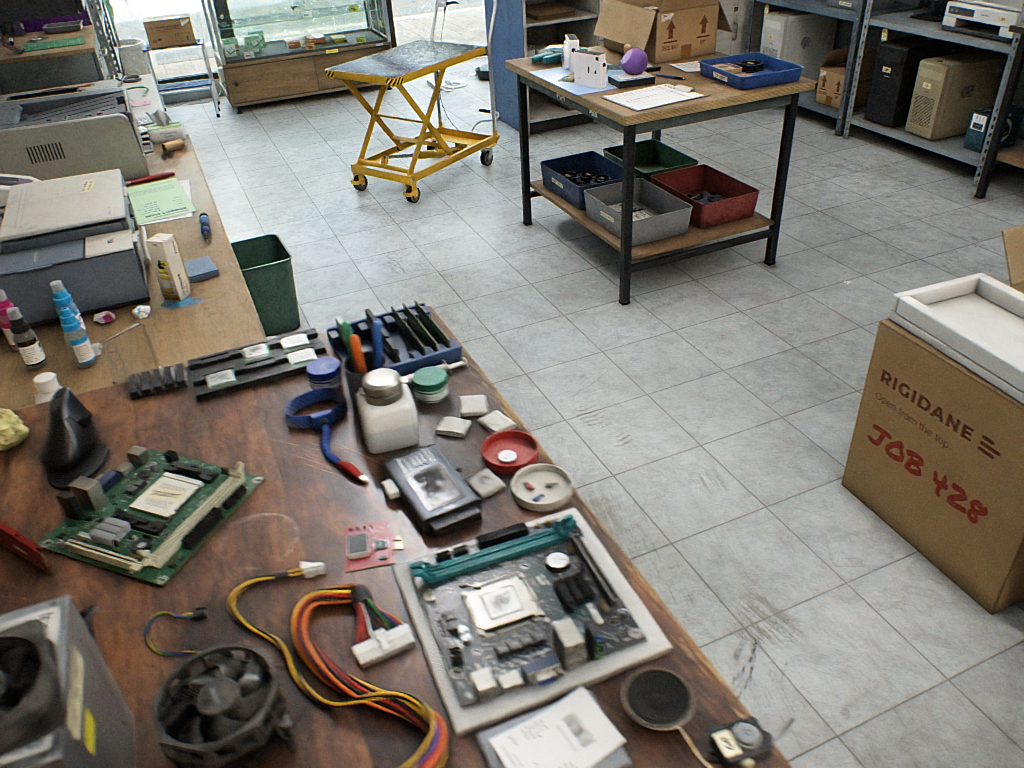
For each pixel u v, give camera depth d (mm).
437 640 712
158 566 812
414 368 1083
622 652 696
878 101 4379
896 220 3668
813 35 4968
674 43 3258
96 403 1074
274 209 4170
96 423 1036
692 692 651
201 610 764
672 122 2821
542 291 3275
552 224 3829
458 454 947
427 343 1124
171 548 828
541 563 781
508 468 907
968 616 1855
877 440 2059
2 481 948
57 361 1522
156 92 3218
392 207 4110
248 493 903
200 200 2191
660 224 3107
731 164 4375
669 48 3259
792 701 1699
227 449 977
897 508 2054
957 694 1693
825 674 1748
